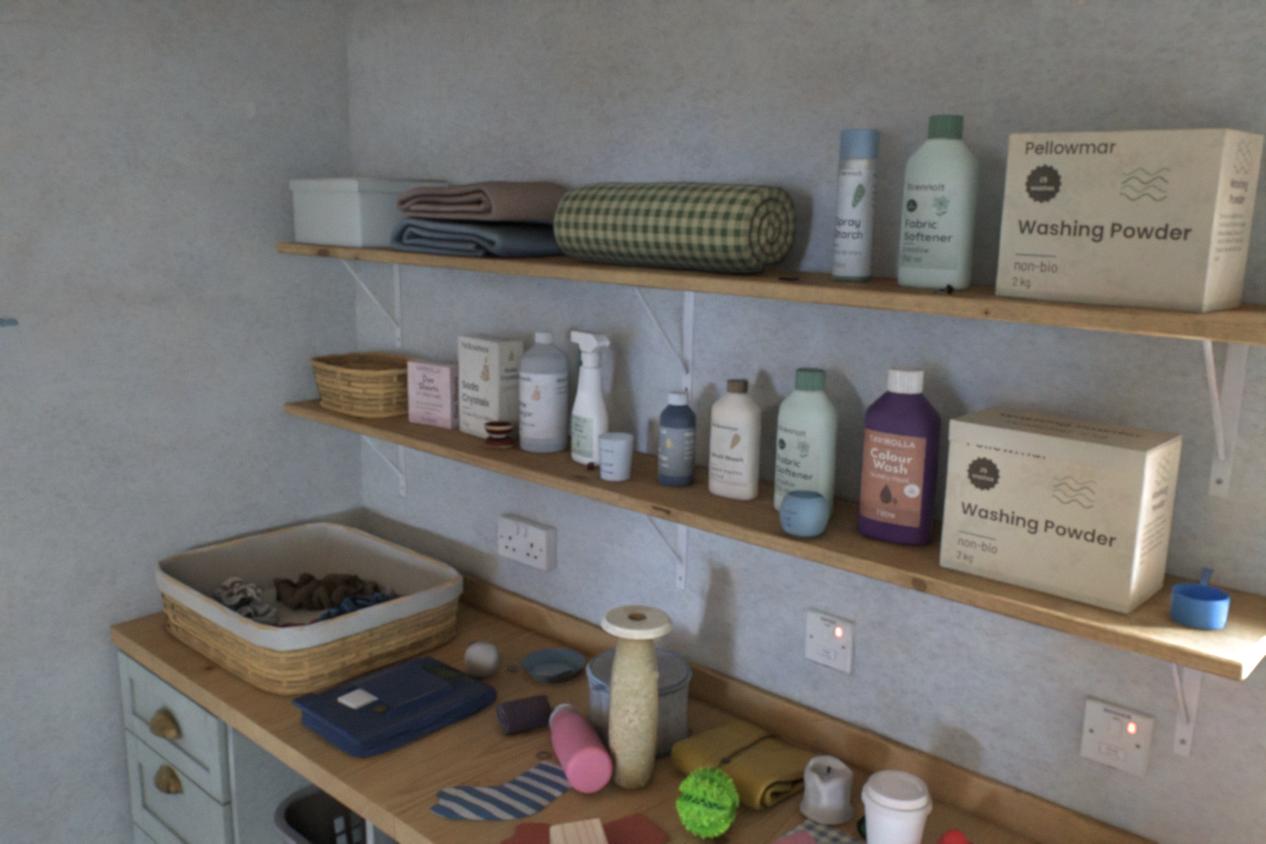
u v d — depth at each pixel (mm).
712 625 1913
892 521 1461
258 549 2383
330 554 2484
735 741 1719
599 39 1895
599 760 1594
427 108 2246
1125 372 1372
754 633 1850
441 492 2407
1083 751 1467
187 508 2299
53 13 1960
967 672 1584
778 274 1594
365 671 2007
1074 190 1207
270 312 2371
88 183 2050
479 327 2233
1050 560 1281
